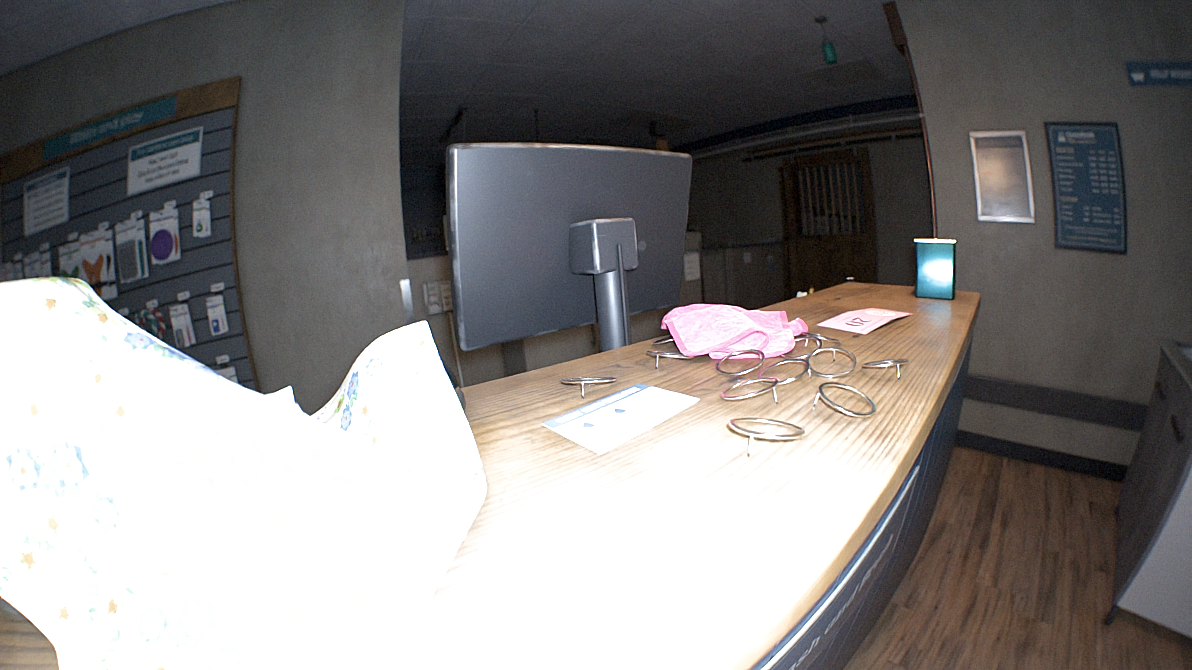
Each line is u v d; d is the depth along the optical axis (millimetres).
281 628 68
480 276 420
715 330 347
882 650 711
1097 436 829
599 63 2830
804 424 198
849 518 118
